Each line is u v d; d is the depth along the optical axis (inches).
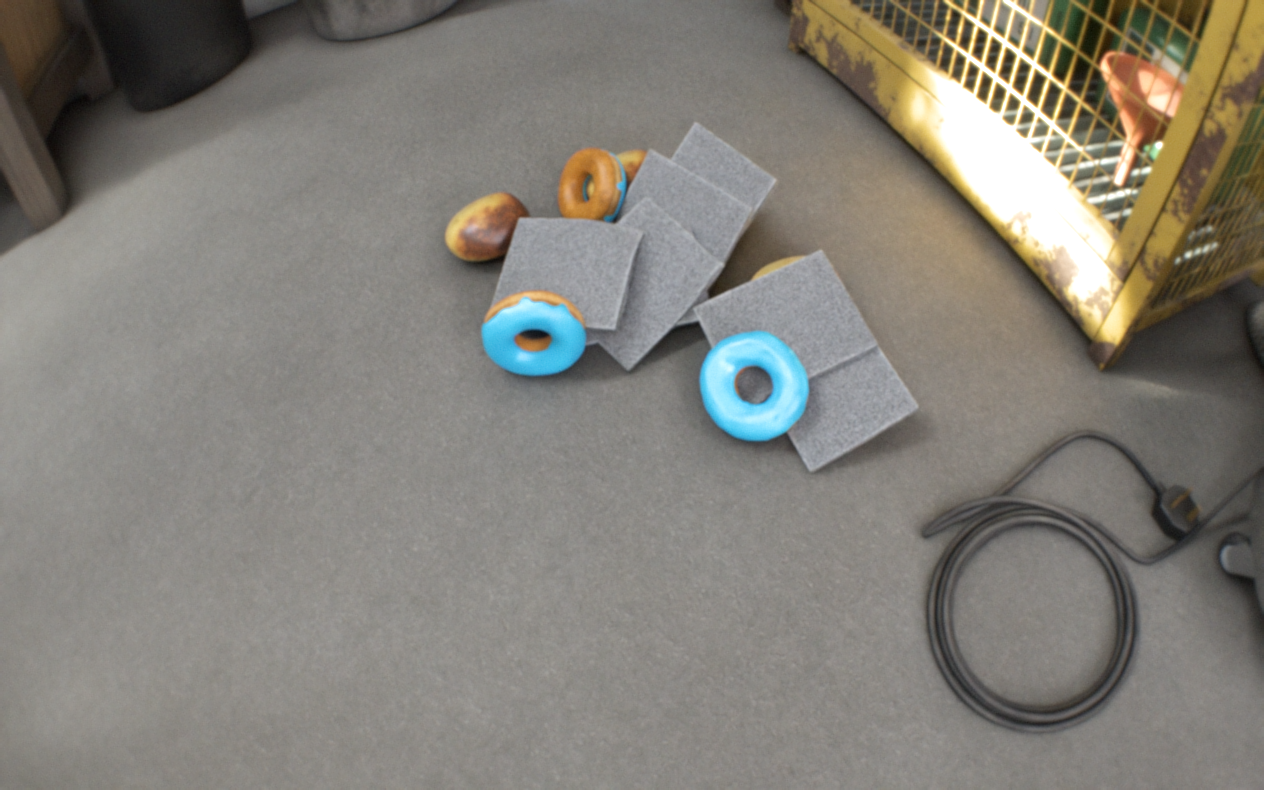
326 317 30.75
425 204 35.02
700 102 40.11
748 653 22.41
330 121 40.42
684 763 20.39
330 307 31.09
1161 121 21.21
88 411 27.90
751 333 26.20
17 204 39.49
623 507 25.45
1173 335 30.28
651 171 31.03
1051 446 26.36
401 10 45.82
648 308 28.86
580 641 22.69
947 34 39.23
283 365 29.22
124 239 35.18
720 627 22.93
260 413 27.78
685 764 20.38
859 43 37.38
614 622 23.06
